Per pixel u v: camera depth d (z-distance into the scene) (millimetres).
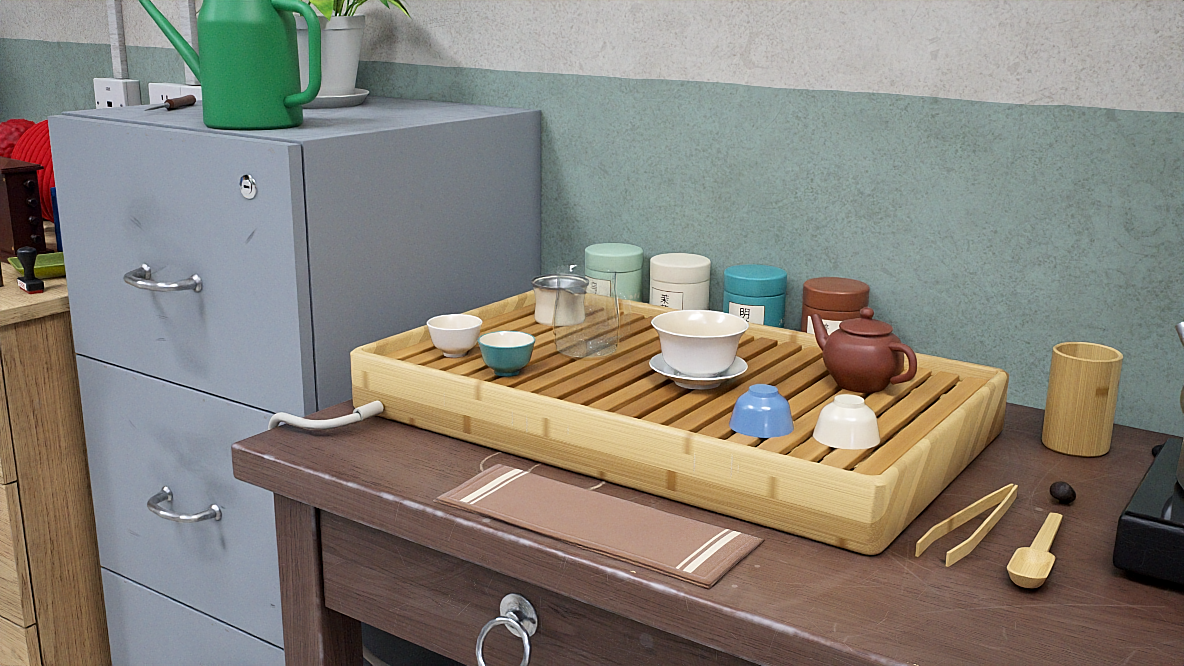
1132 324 1245
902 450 1037
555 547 975
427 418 1215
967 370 1241
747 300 1402
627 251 1522
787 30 1387
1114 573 944
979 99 1281
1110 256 1242
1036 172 1265
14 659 1693
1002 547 986
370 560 1151
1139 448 1203
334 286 1345
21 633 1663
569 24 1555
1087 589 919
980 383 1216
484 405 1166
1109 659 823
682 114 1491
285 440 1194
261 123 1351
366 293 1390
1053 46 1226
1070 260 1266
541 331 1381
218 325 1395
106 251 1489
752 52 1418
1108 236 1238
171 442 1504
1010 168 1279
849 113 1367
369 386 1253
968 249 1325
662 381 1210
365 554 1153
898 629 858
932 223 1341
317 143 1288
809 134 1401
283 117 1366
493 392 1155
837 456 1022
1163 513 917
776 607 886
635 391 1178
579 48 1555
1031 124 1256
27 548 1639
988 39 1261
